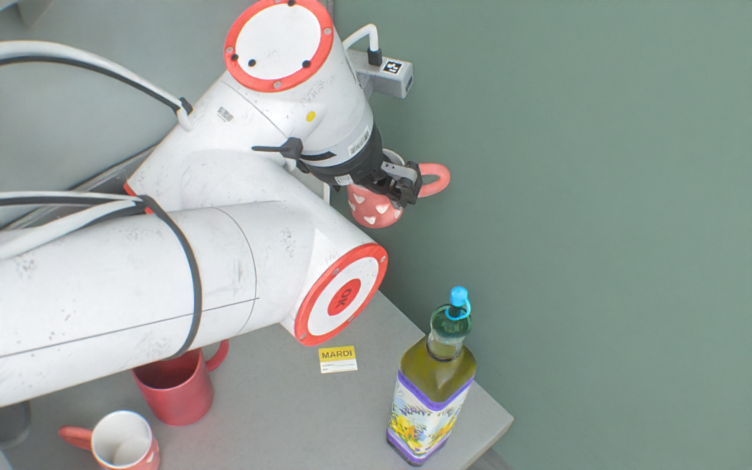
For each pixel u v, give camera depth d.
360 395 0.793
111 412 0.685
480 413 0.785
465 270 1.108
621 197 0.771
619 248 0.815
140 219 0.324
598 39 0.681
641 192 0.743
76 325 0.265
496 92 0.842
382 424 0.770
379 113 1.064
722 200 0.659
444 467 0.739
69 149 0.837
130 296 0.288
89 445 0.702
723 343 0.751
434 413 0.616
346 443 0.752
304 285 0.390
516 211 0.933
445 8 0.831
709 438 0.847
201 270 0.325
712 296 0.732
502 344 1.137
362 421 0.771
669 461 0.940
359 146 0.558
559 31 0.715
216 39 0.901
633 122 0.702
